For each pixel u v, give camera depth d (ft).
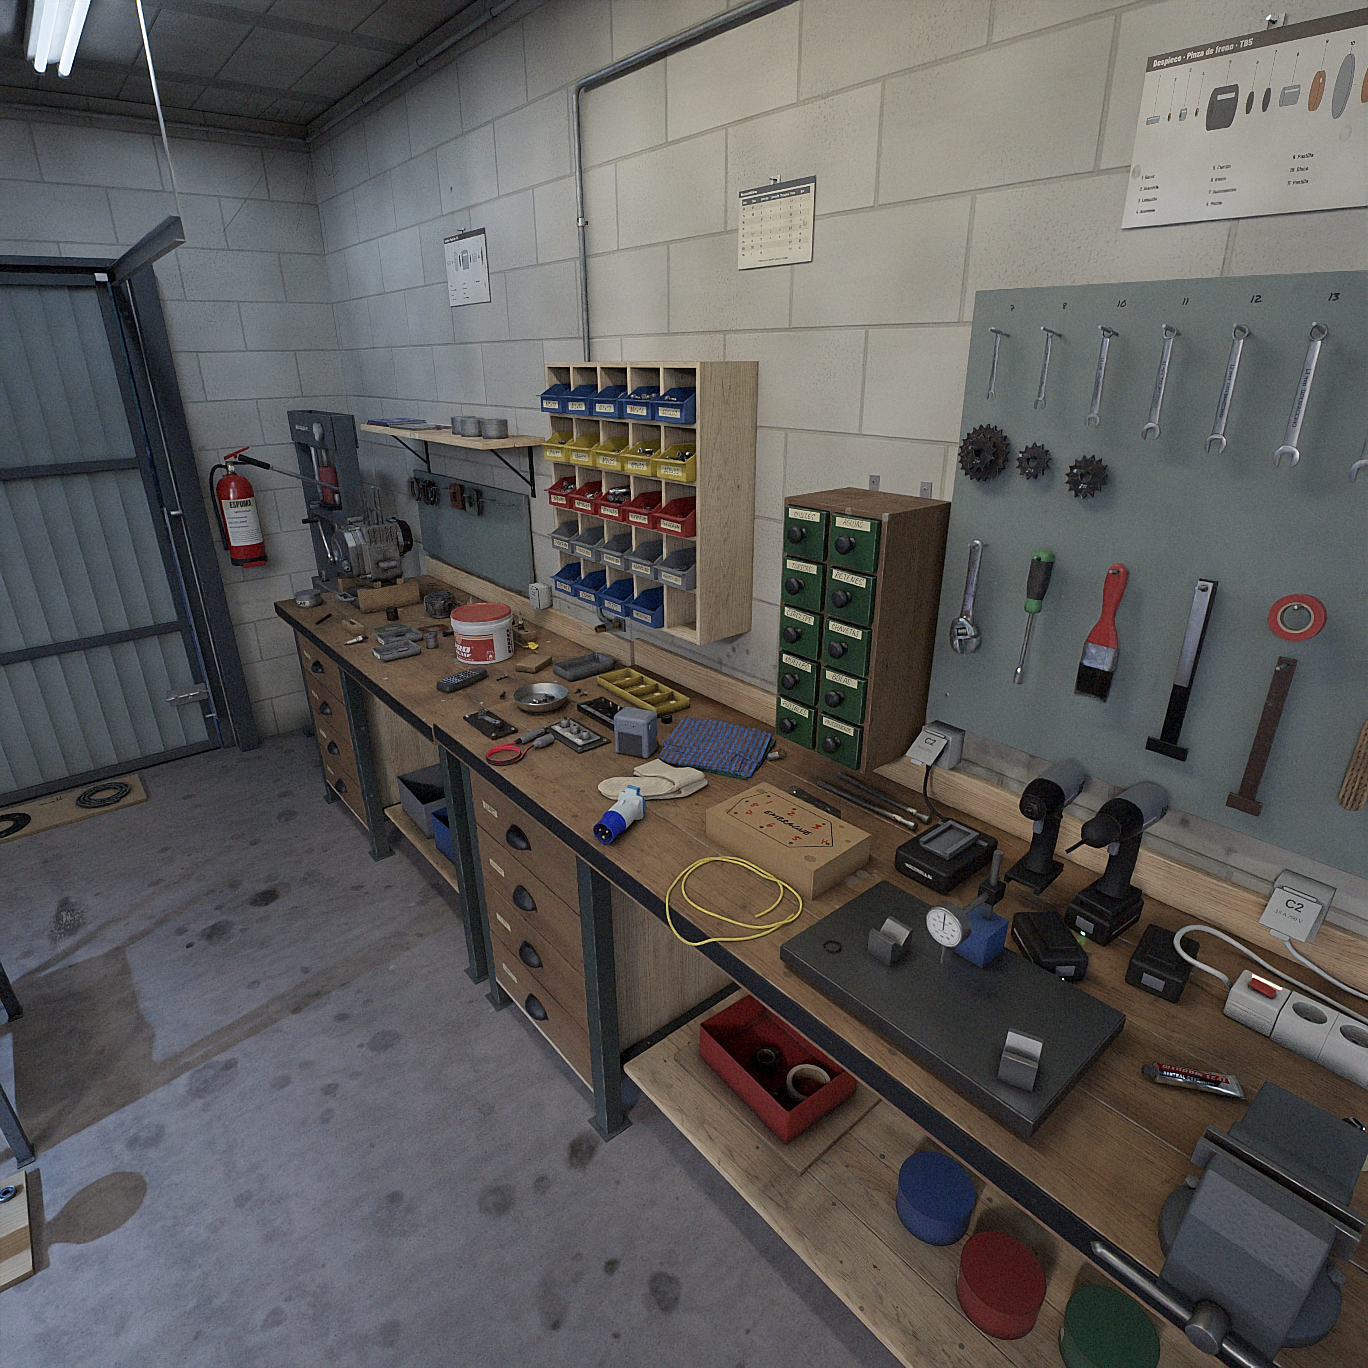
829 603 4.829
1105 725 4.290
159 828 10.472
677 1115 5.720
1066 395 4.011
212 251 10.620
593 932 5.511
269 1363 4.794
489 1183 5.915
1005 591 4.547
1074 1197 2.795
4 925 8.630
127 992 7.715
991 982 3.608
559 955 6.088
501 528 9.142
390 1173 5.985
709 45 5.272
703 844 4.905
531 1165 6.052
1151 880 4.336
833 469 5.396
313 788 11.454
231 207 10.607
